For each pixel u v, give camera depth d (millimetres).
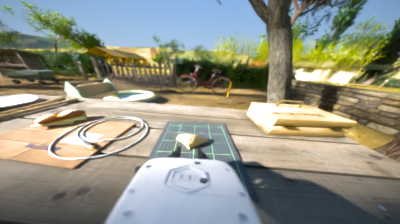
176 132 379
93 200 184
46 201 179
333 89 2605
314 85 3033
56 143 295
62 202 179
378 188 234
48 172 224
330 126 383
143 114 505
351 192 222
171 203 74
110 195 192
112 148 296
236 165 264
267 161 286
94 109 524
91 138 322
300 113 421
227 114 564
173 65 4376
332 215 184
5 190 190
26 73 3354
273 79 1939
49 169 230
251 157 295
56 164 237
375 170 279
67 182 208
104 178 219
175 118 486
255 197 200
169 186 89
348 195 216
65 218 161
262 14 1684
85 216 164
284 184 230
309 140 395
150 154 280
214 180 101
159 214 66
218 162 137
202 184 95
